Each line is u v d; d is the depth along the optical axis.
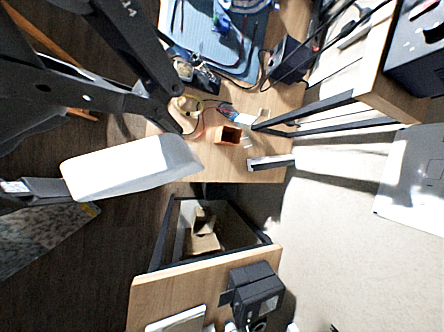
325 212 0.436
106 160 0.076
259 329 0.513
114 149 0.078
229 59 0.424
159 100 0.070
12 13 0.406
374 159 0.343
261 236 0.662
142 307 0.373
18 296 0.900
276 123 0.382
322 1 0.489
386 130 0.330
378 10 0.179
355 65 0.415
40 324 0.972
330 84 0.483
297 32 0.508
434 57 0.142
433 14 0.138
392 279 0.289
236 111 0.466
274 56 0.441
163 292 0.390
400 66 0.157
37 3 0.728
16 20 0.425
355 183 0.373
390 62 0.164
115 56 0.886
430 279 0.247
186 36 0.369
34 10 0.728
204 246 0.931
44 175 0.851
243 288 0.409
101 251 1.045
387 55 0.176
